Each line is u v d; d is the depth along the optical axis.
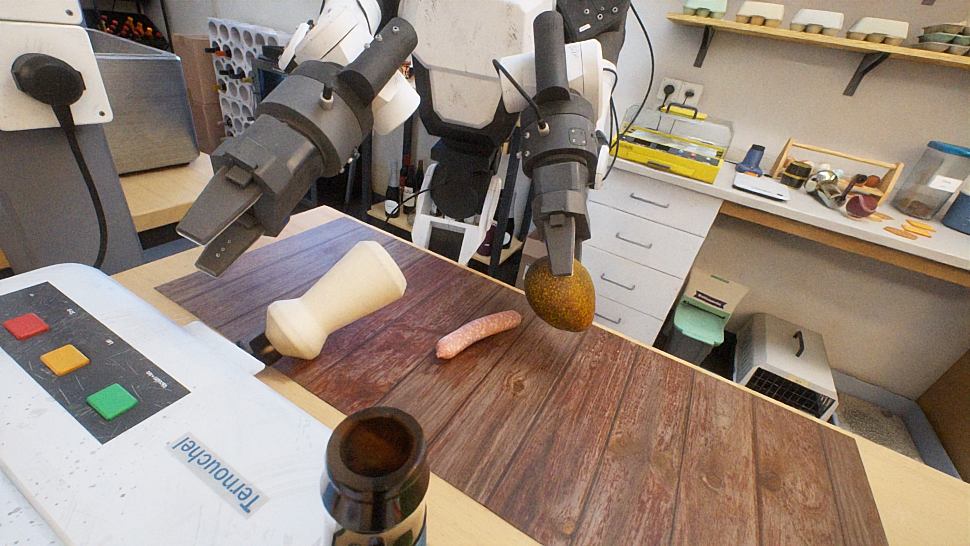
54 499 0.213
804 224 1.327
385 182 2.852
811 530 0.348
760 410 0.462
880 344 1.817
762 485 0.378
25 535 0.199
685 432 0.417
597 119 0.536
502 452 0.364
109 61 0.619
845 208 1.299
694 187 1.386
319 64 0.382
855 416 1.738
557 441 0.383
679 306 1.775
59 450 0.232
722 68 1.700
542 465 0.360
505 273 2.397
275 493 0.231
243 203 0.310
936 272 1.217
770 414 0.459
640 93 1.881
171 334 0.319
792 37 1.392
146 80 0.667
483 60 0.726
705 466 0.386
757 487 0.375
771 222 1.369
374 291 0.406
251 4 2.800
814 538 0.342
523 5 0.672
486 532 0.306
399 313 0.507
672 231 1.496
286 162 0.337
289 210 0.384
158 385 0.278
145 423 0.254
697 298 1.965
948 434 1.596
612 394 0.446
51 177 0.424
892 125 1.524
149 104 0.682
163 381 0.281
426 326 0.494
